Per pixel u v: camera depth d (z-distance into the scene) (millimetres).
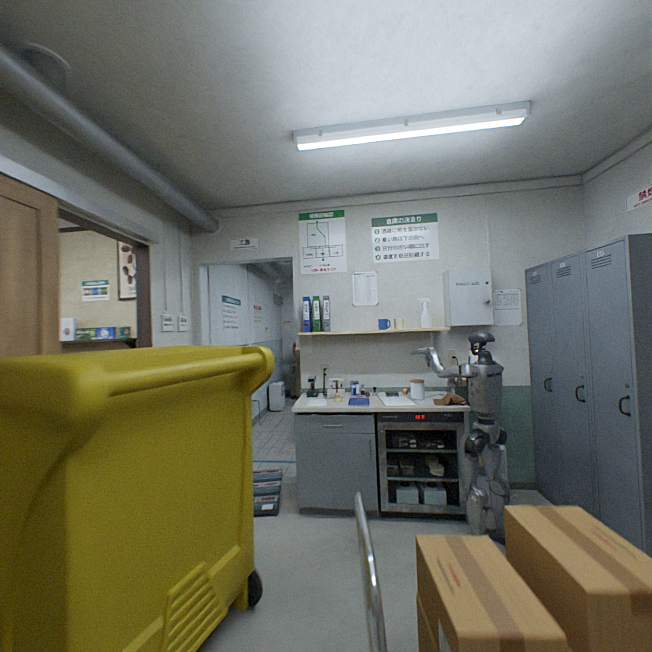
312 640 1292
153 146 1831
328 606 1448
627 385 1548
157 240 2208
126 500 936
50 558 834
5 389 908
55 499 819
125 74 1324
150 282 2205
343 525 2045
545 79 1437
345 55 1272
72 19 1089
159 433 1039
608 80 1457
